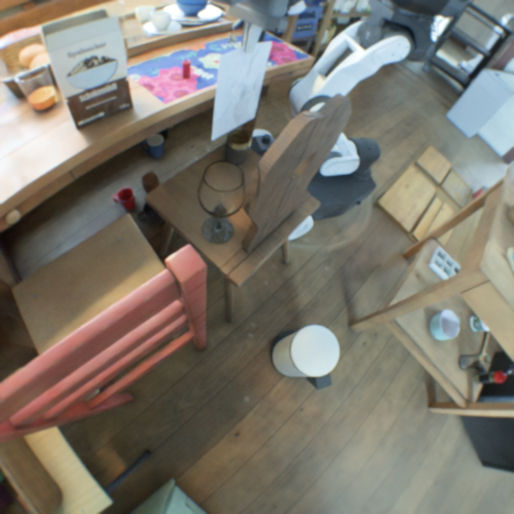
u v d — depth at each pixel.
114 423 0.872
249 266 0.737
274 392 1.036
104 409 0.631
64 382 0.309
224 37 0.718
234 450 0.916
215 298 1.149
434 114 2.290
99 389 0.566
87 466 0.779
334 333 1.180
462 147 2.147
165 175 1.353
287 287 1.228
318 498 0.877
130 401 0.902
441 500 0.915
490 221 0.694
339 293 1.263
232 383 1.022
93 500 0.436
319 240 1.360
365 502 0.888
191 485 0.831
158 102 0.531
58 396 0.302
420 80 2.630
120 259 0.677
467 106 2.092
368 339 1.197
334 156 1.148
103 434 0.845
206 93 0.580
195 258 0.286
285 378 1.066
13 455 0.374
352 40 0.744
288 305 1.195
